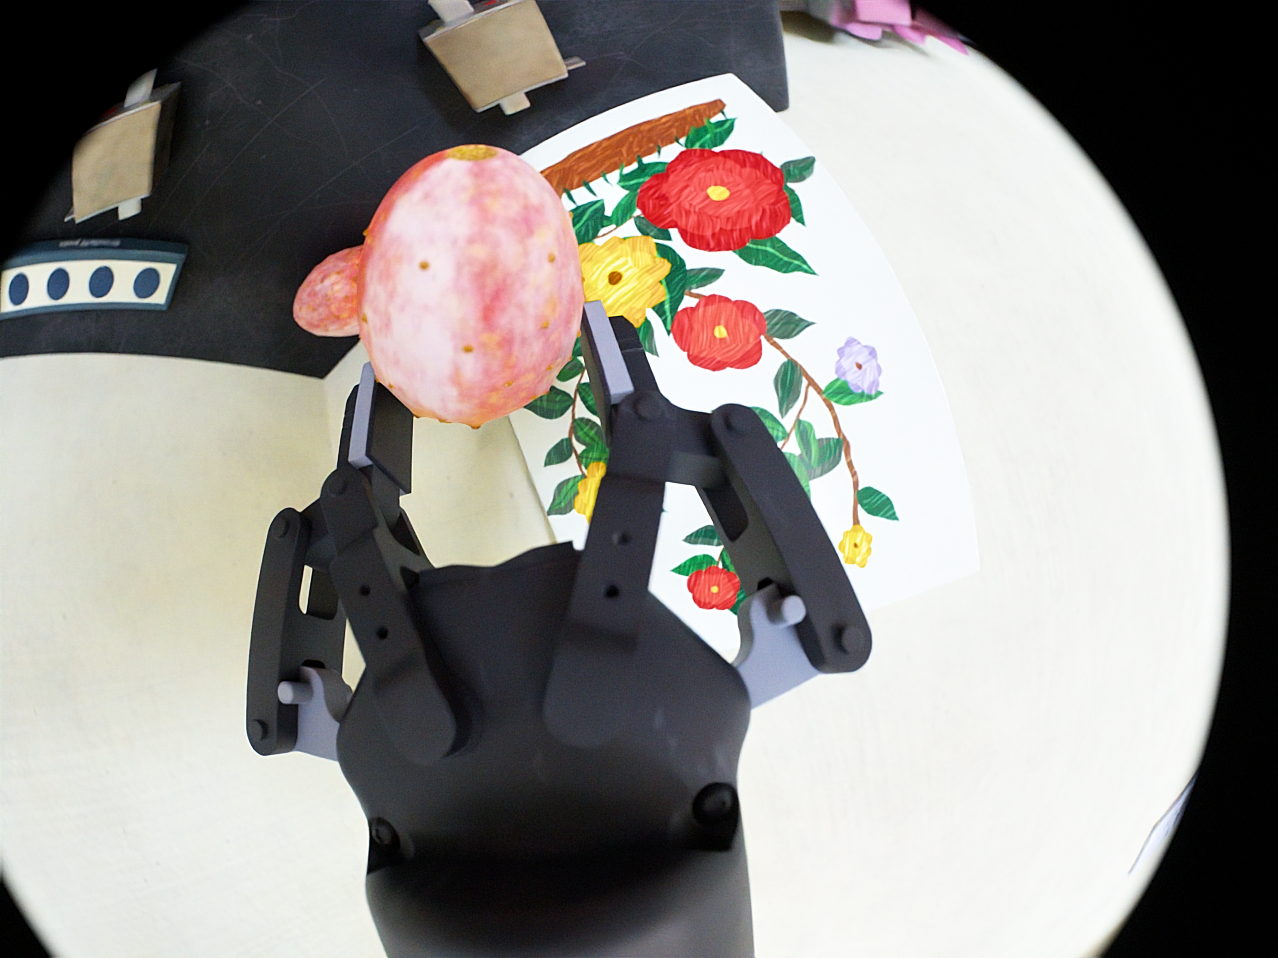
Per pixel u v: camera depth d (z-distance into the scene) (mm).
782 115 109
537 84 79
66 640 76
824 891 171
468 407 83
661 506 65
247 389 211
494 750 62
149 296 89
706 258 131
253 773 160
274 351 214
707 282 135
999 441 110
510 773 61
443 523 243
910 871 144
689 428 80
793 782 176
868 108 78
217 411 187
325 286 151
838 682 162
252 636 71
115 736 90
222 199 78
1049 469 95
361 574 67
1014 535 112
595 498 66
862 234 100
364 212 142
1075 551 90
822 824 170
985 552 122
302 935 131
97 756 75
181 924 70
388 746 63
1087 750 78
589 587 62
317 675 75
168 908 69
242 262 125
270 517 220
